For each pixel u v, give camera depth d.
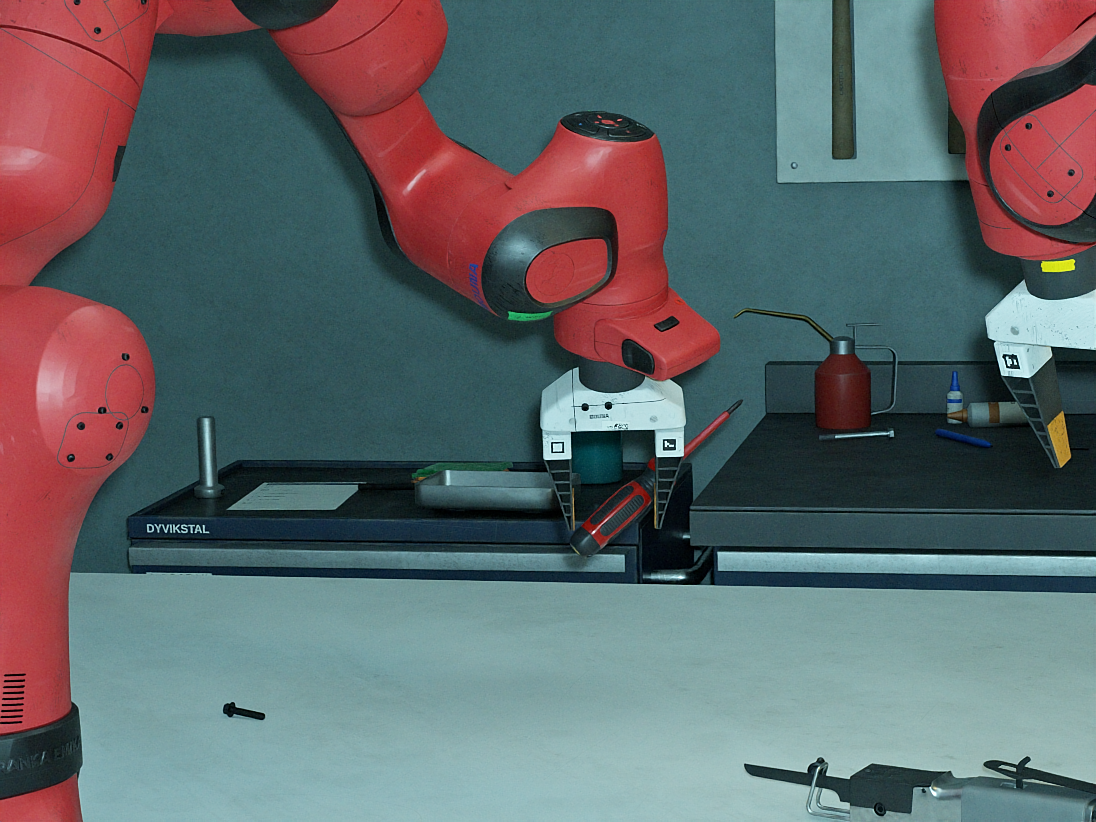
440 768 1.967
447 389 3.834
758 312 3.534
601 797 1.881
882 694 2.151
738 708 2.119
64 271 3.927
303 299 3.858
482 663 2.295
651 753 1.993
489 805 1.869
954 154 3.603
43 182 1.461
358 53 1.707
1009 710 2.090
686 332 1.952
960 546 2.941
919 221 3.662
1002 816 1.730
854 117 3.623
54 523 1.436
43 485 1.408
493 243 1.859
